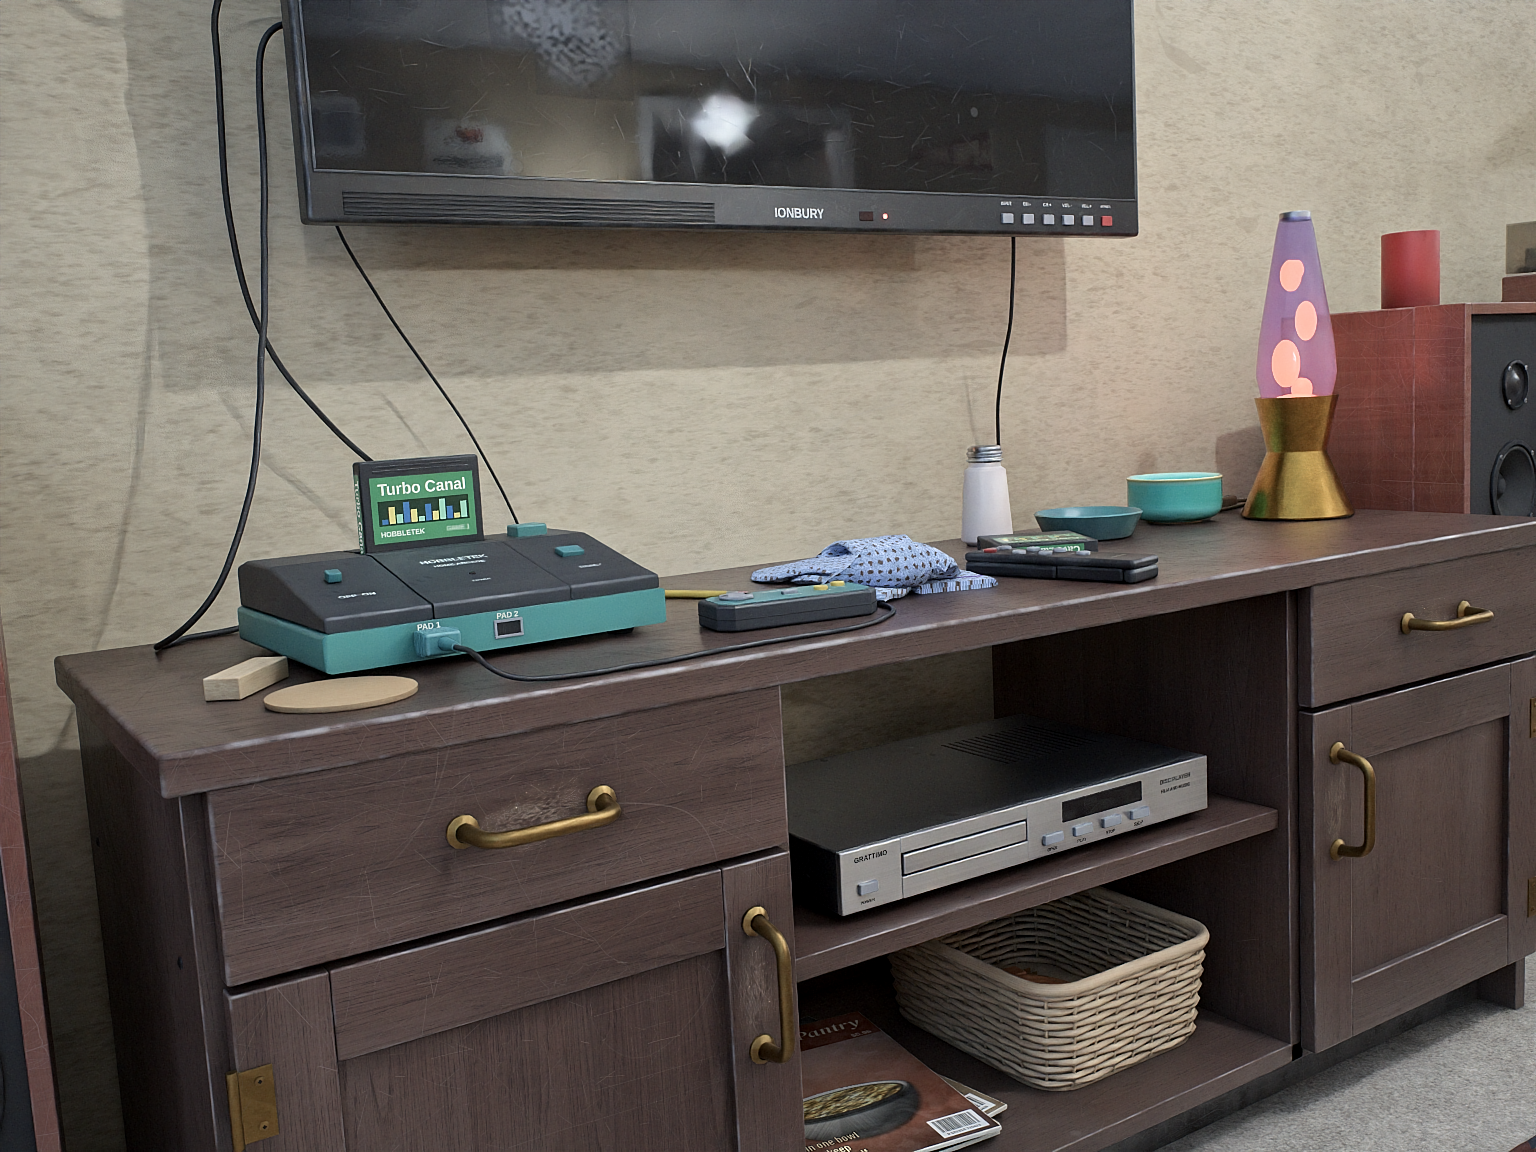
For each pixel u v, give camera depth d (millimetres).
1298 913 1407
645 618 1118
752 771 1020
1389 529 1541
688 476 1558
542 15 1290
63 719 1239
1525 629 1556
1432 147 2239
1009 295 1788
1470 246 2315
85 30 1208
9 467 1201
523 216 1297
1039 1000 1324
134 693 987
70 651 1237
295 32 1178
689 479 1559
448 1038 918
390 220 1233
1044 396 1833
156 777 810
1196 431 1994
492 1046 935
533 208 1301
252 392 1303
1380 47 2151
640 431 1522
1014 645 1687
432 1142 917
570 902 961
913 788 1312
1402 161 2201
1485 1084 1478
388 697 906
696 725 992
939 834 1195
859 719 1710
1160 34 1897
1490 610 1516
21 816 885
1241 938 1453
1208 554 1415
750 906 1028
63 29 1199
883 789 1314
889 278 1685
